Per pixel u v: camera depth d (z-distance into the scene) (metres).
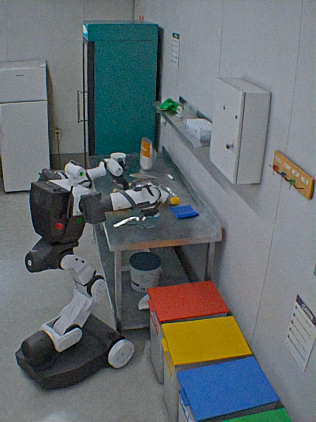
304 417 1.922
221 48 2.670
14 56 5.180
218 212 2.963
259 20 2.132
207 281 2.842
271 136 2.149
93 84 4.016
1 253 4.090
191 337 2.369
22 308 3.398
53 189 2.285
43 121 4.956
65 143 5.827
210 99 2.945
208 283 2.823
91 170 2.857
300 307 1.961
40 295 3.562
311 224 1.848
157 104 3.500
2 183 5.535
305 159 1.859
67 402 2.599
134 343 3.121
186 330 2.419
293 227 2.003
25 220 4.689
